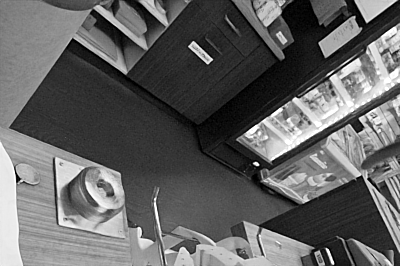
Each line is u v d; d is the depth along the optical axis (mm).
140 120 2365
